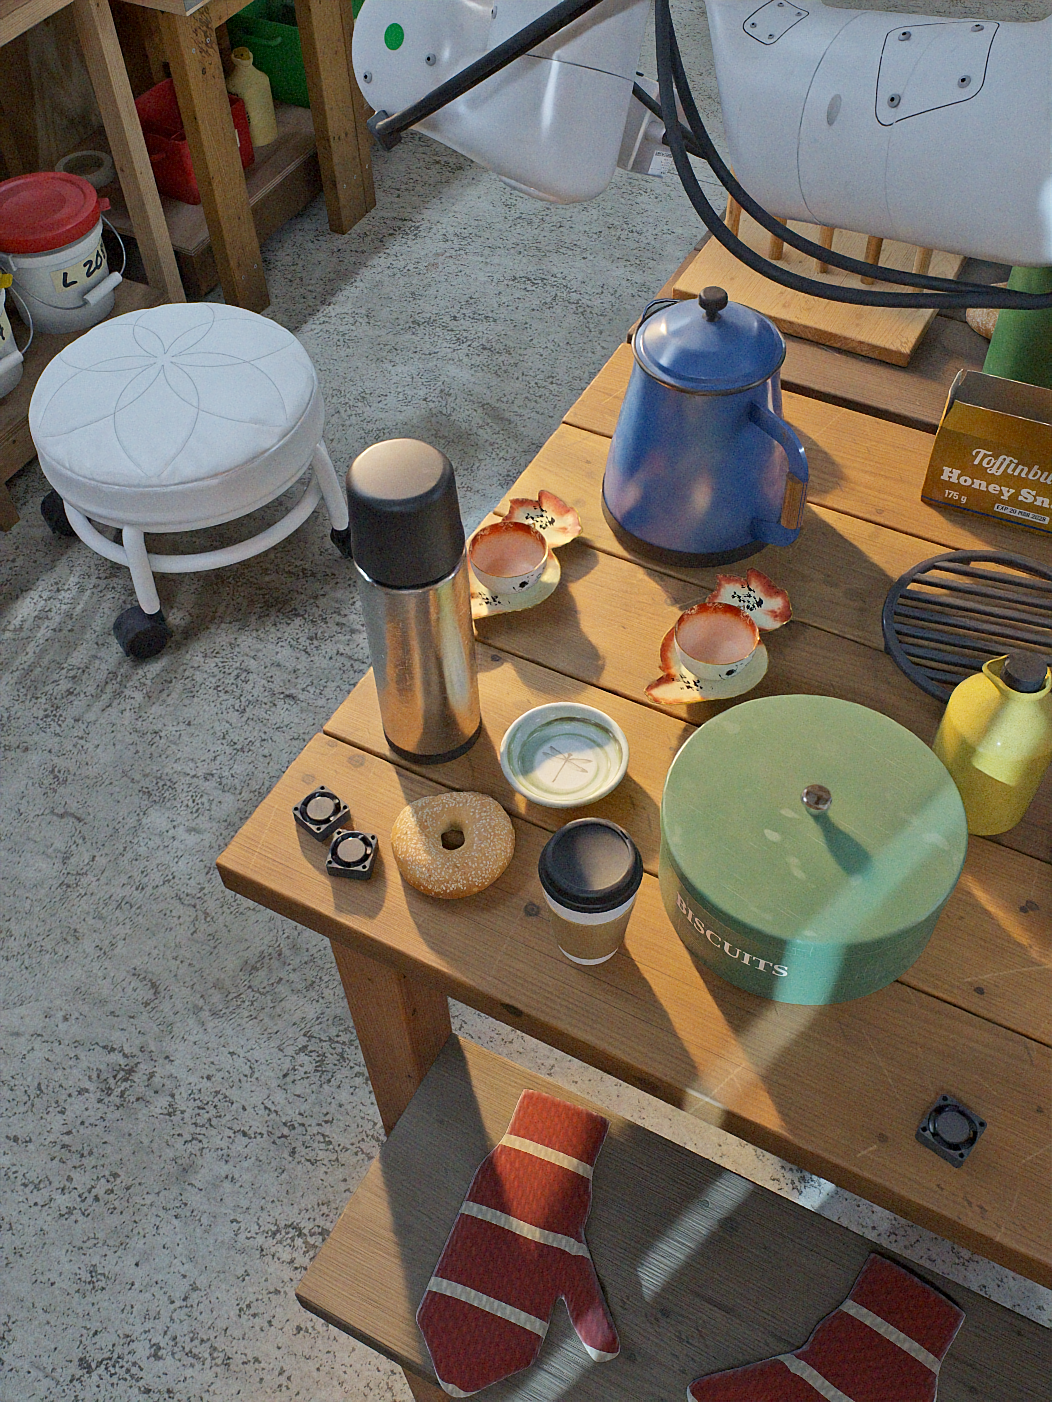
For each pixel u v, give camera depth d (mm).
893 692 1056
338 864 958
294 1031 1697
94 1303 1499
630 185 2910
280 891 957
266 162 2722
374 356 2558
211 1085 1655
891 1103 849
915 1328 1031
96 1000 1731
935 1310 1039
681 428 1053
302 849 979
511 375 2511
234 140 2396
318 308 2658
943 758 942
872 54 519
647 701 1057
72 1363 1461
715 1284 1070
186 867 1854
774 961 854
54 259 2235
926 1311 1038
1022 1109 844
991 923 927
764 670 1055
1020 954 911
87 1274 1519
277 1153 1600
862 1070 863
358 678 2059
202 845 1876
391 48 674
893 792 890
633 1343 1045
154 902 1820
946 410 1152
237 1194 1571
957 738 916
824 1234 1092
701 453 1063
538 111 639
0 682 2072
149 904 1818
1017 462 1115
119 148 2227
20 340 2352
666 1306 1061
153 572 2212
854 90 521
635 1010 893
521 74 637
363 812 998
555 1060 1664
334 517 2130
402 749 1014
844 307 1390
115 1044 1693
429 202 2888
